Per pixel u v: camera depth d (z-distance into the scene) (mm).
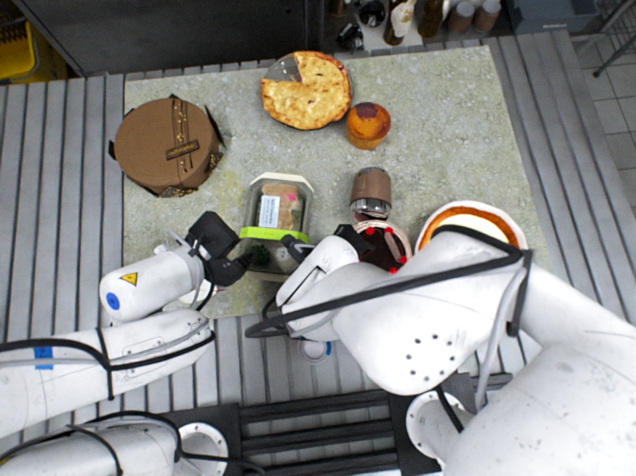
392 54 969
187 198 863
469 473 203
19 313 795
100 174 878
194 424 699
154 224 846
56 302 802
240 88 939
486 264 227
